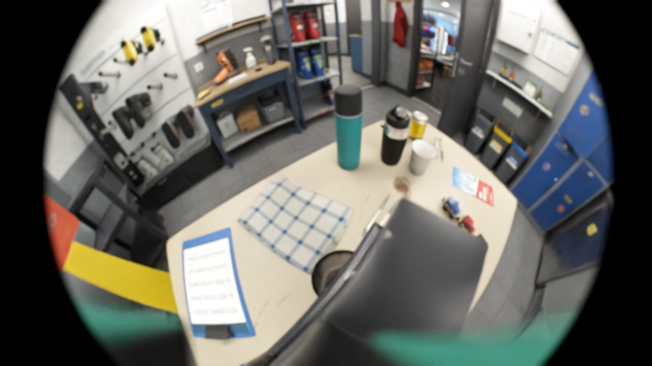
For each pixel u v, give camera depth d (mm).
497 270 720
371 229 205
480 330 471
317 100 2145
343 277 168
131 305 508
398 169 524
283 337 125
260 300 305
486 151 1328
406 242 95
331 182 513
